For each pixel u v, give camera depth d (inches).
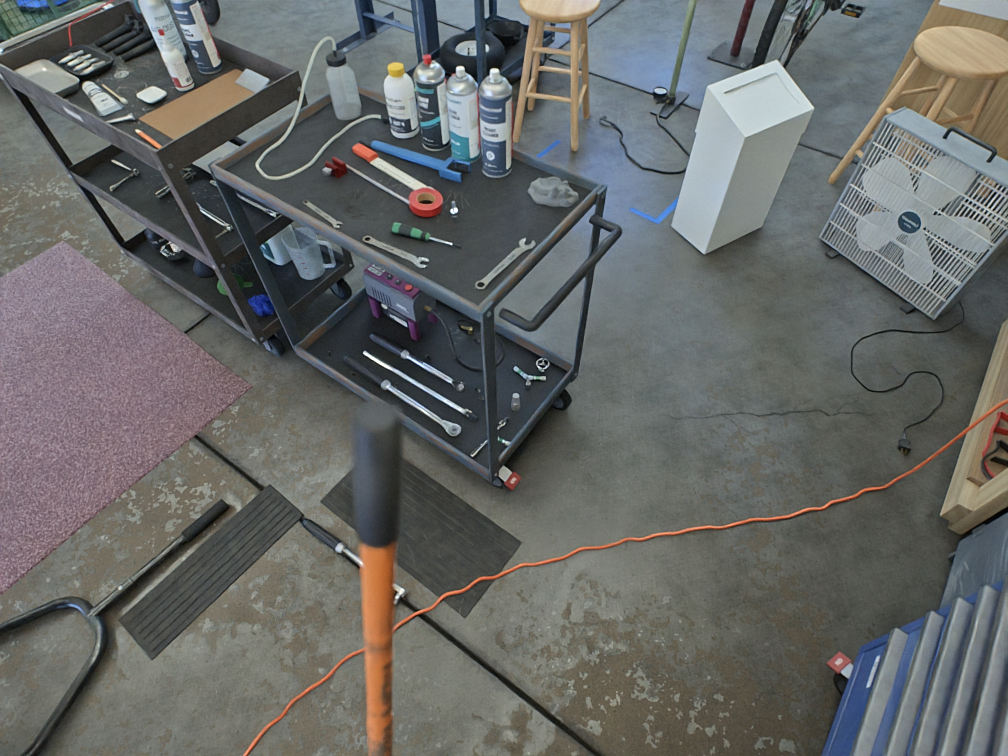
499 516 69.90
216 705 58.99
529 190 52.81
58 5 118.72
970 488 65.98
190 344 85.19
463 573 65.97
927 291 88.08
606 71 126.79
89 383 81.49
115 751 56.87
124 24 73.13
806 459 73.60
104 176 78.45
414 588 65.27
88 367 83.07
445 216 51.38
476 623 63.09
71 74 66.54
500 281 46.84
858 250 93.24
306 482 72.75
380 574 22.10
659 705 58.46
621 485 71.95
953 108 101.29
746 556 66.79
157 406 79.18
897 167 82.38
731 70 126.33
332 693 59.46
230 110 59.58
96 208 82.63
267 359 83.69
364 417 17.40
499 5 145.09
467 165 54.12
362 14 132.74
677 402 78.65
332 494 71.53
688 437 75.61
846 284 90.41
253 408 79.02
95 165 79.68
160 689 59.88
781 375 80.91
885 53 129.49
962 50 81.81
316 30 139.05
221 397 79.86
